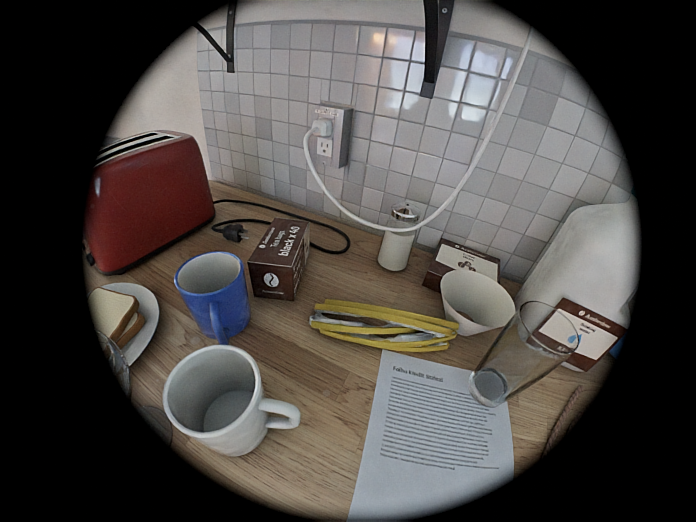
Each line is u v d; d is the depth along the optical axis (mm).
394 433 253
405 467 225
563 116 338
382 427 257
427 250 569
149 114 696
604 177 352
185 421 182
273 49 455
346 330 322
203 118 616
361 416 265
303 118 513
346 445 238
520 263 494
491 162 421
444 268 444
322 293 409
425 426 262
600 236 258
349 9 373
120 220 335
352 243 538
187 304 270
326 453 229
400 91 418
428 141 444
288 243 385
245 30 450
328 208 613
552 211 418
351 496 198
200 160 452
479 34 328
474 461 232
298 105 502
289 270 346
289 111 516
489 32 321
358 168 527
